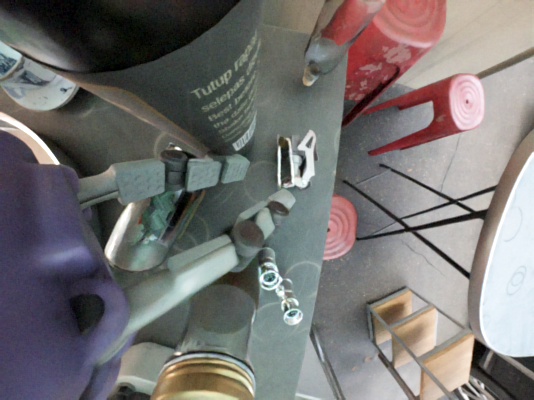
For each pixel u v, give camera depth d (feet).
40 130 0.470
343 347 3.924
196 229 0.592
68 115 0.477
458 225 3.781
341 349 3.928
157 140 0.530
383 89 1.450
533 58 3.326
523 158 0.774
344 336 3.859
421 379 2.354
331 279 3.523
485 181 3.702
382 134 3.145
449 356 2.284
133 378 0.494
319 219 0.643
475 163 3.564
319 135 0.592
